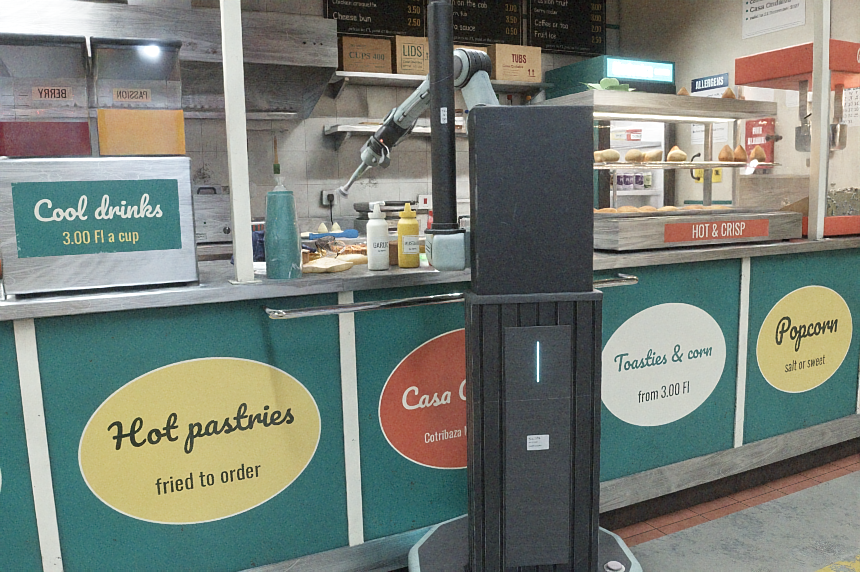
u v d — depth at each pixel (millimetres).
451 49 1390
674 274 2190
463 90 1635
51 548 1482
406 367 1817
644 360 2173
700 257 2191
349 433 1760
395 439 1826
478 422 1414
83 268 1479
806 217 2577
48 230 1441
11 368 1421
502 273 1393
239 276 1612
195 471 1609
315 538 1759
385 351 1787
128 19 2966
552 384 1412
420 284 1777
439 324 1846
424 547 1680
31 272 1436
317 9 4010
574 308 1402
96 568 1535
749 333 2374
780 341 2450
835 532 2154
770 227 2392
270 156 3989
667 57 4563
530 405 1415
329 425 1742
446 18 1375
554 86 4608
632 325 2136
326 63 3365
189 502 1611
